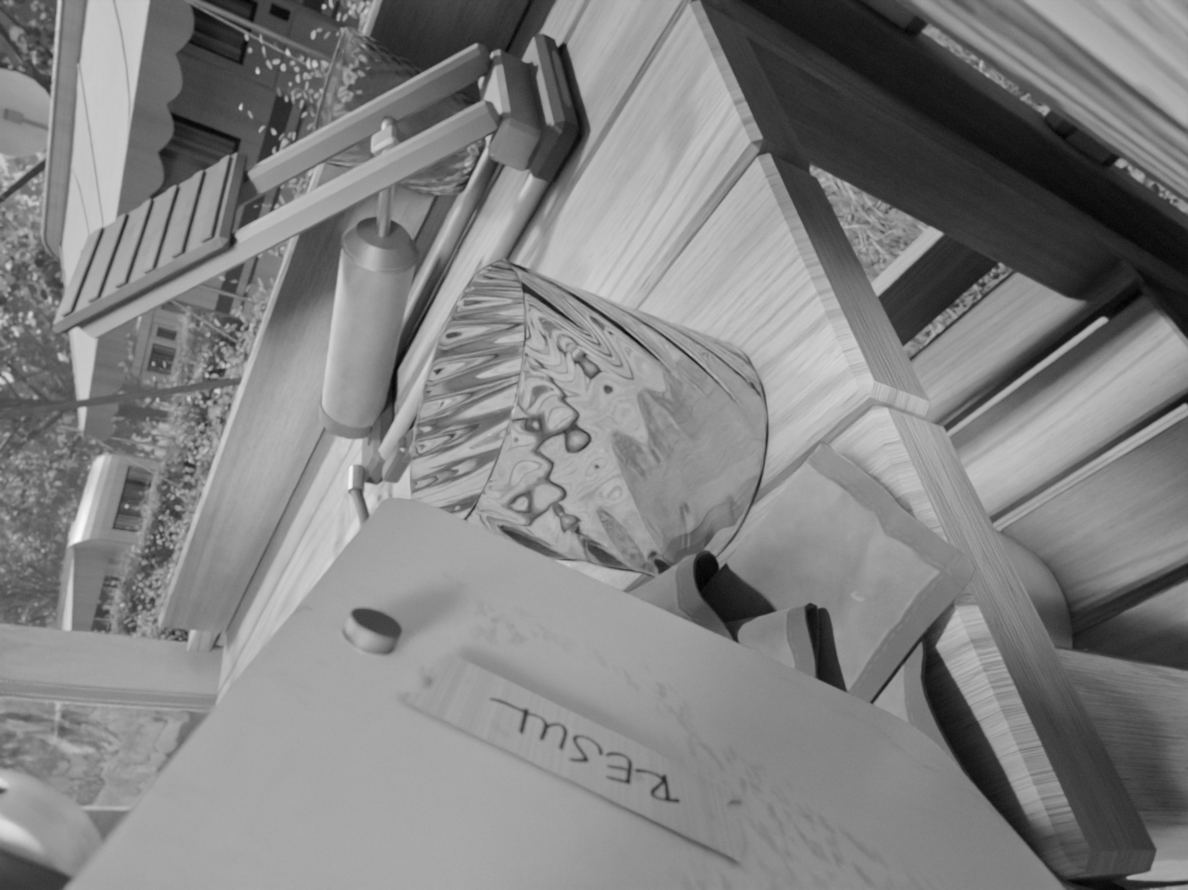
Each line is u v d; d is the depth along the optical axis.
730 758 0.072
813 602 0.202
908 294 0.848
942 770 0.097
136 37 3.837
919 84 0.631
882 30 0.593
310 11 5.130
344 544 0.659
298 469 0.887
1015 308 0.784
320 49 5.314
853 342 0.217
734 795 0.065
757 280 0.256
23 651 1.133
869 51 0.604
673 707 0.077
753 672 0.098
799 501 0.208
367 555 0.077
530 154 0.420
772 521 0.213
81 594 17.028
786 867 0.059
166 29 3.490
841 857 0.065
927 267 0.821
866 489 0.196
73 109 5.444
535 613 0.083
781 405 0.233
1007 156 0.696
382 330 0.522
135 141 3.866
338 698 0.053
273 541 0.978
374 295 0.498
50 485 32.712
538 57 0.444
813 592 0.203
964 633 0.168
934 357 0.855
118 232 0.487
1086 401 0.705
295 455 0.867
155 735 6.860
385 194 0.467
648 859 0.052
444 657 0.065
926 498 0.187
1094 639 0.657
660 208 0.321
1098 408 0.694
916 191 0.620
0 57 14.336
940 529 0.182
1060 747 0.156
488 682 0.064
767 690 0.094
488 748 0.056
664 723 0.073
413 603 0.072
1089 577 0.671
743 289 0.261
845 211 2.216
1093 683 0.255
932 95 0.640
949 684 0.169
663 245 0.312
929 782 0.091
